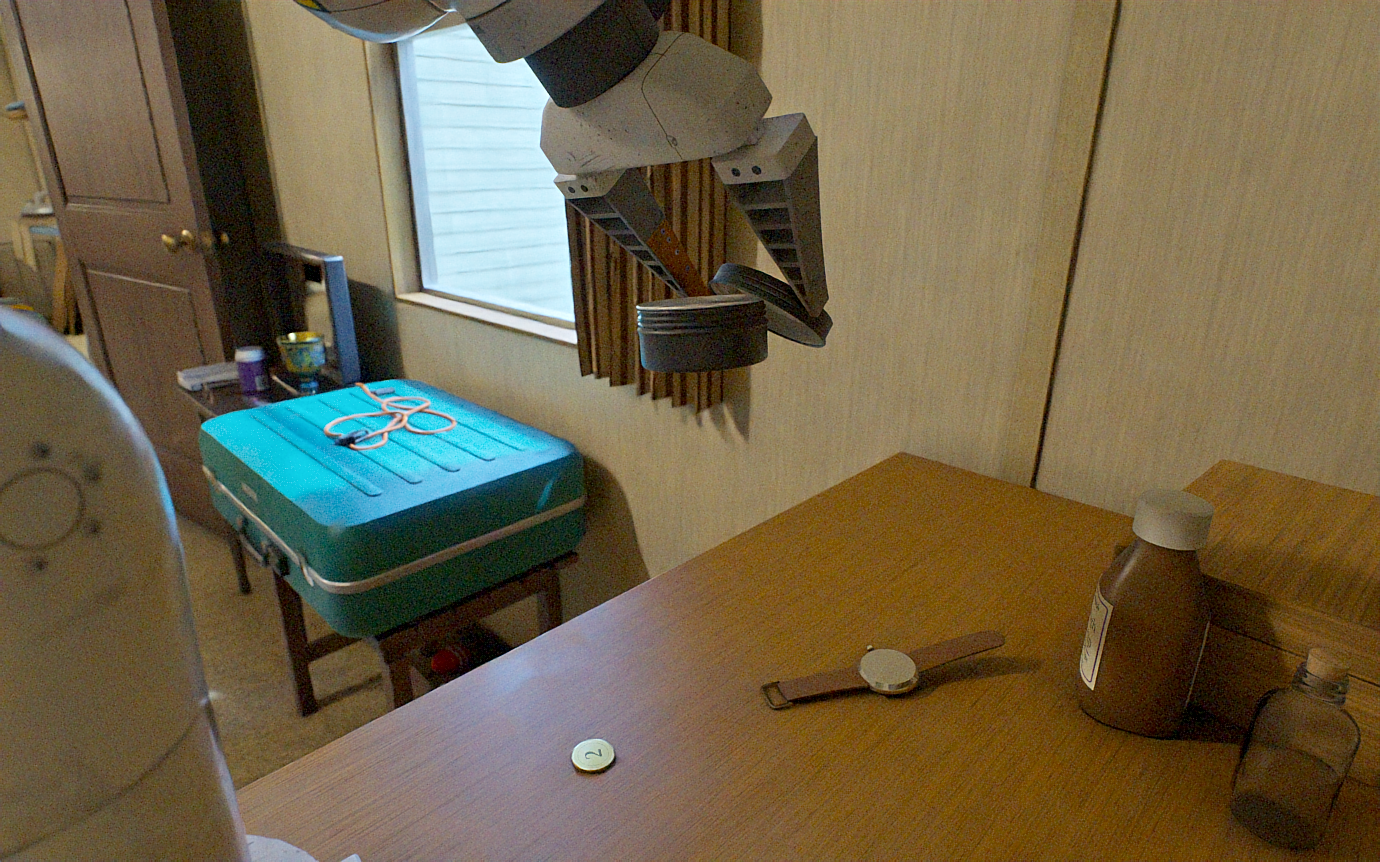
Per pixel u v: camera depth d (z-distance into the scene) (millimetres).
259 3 1963
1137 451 740
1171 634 422
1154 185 678
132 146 2057
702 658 518
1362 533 495
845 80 863
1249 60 611
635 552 1372
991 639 505
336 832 386
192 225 1976
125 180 2140
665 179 1033
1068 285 748
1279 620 426
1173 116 656
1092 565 634
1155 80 659
